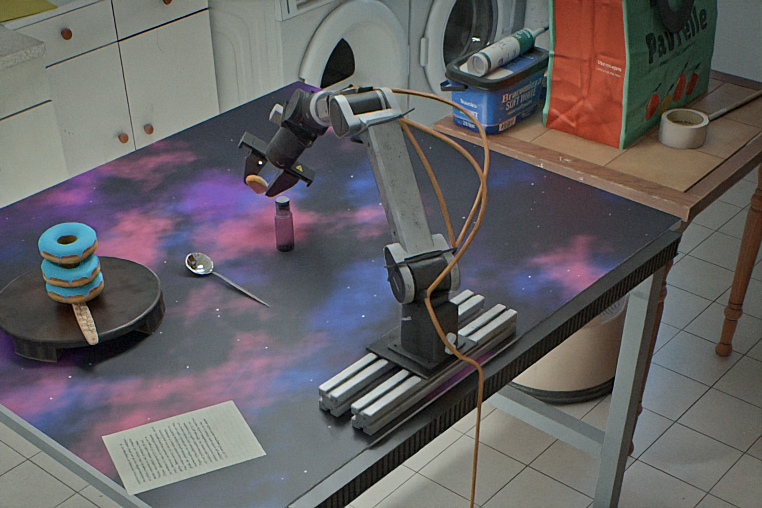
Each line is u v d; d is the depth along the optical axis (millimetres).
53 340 1786
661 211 2175
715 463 2833
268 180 2284
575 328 1942
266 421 1693
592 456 2857
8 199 2834
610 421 2488
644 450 2873
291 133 1944
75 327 1812
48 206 2207
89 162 3206
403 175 1655
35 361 1814
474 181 2275
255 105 2562
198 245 2089
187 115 3413
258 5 3187
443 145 2400
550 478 2795
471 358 1793
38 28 2889
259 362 1808
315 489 1582
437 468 2826
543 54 2555
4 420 1784
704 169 2412
